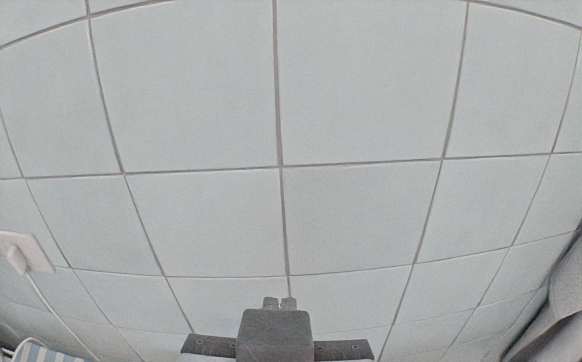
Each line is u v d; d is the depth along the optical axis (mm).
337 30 247
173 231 340
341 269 396
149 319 437
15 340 546
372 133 299
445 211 362
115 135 272
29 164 274
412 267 414
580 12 241
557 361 457
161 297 405
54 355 399
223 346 150
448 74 274
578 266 394
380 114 290
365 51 258
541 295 540
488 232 394
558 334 481
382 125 296
